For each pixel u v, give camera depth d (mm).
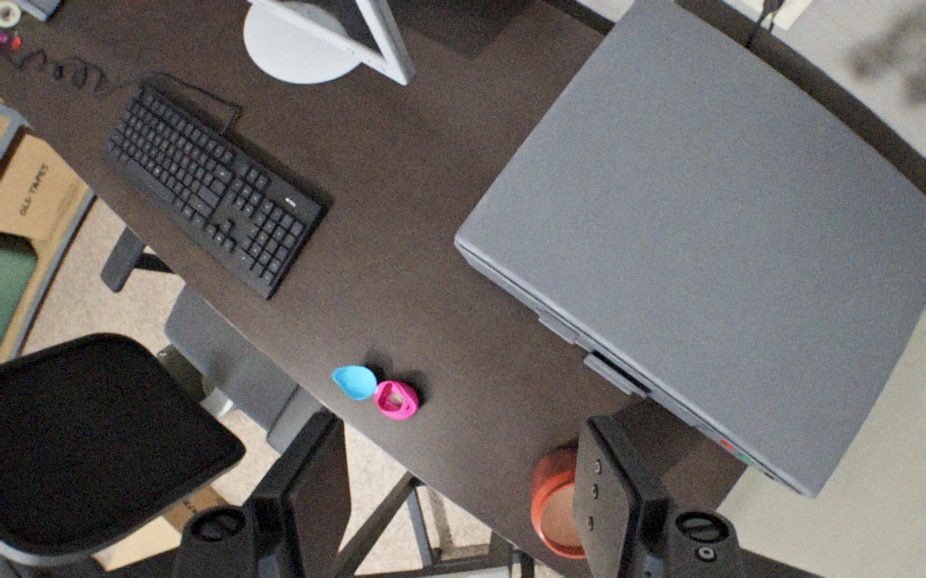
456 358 558
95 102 623
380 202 573
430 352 561
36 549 464
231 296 585
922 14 295
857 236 364
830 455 359
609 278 381
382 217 572
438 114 572
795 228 369
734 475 527
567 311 383
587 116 387
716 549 63
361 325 569
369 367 566
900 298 358
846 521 360
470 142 568
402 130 575
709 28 382
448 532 1482
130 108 589
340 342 570
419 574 717
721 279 373
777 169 372
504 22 571
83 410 712
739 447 387
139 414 792
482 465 551
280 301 579
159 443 767
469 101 570
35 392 664
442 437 556
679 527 72
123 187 609
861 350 360
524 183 389
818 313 365
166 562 61
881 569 292
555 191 387
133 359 896
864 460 385
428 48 578
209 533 63
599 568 89
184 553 57
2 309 1462
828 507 393
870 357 359
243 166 565
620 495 81
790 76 478
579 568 537
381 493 1505
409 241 568
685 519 74
